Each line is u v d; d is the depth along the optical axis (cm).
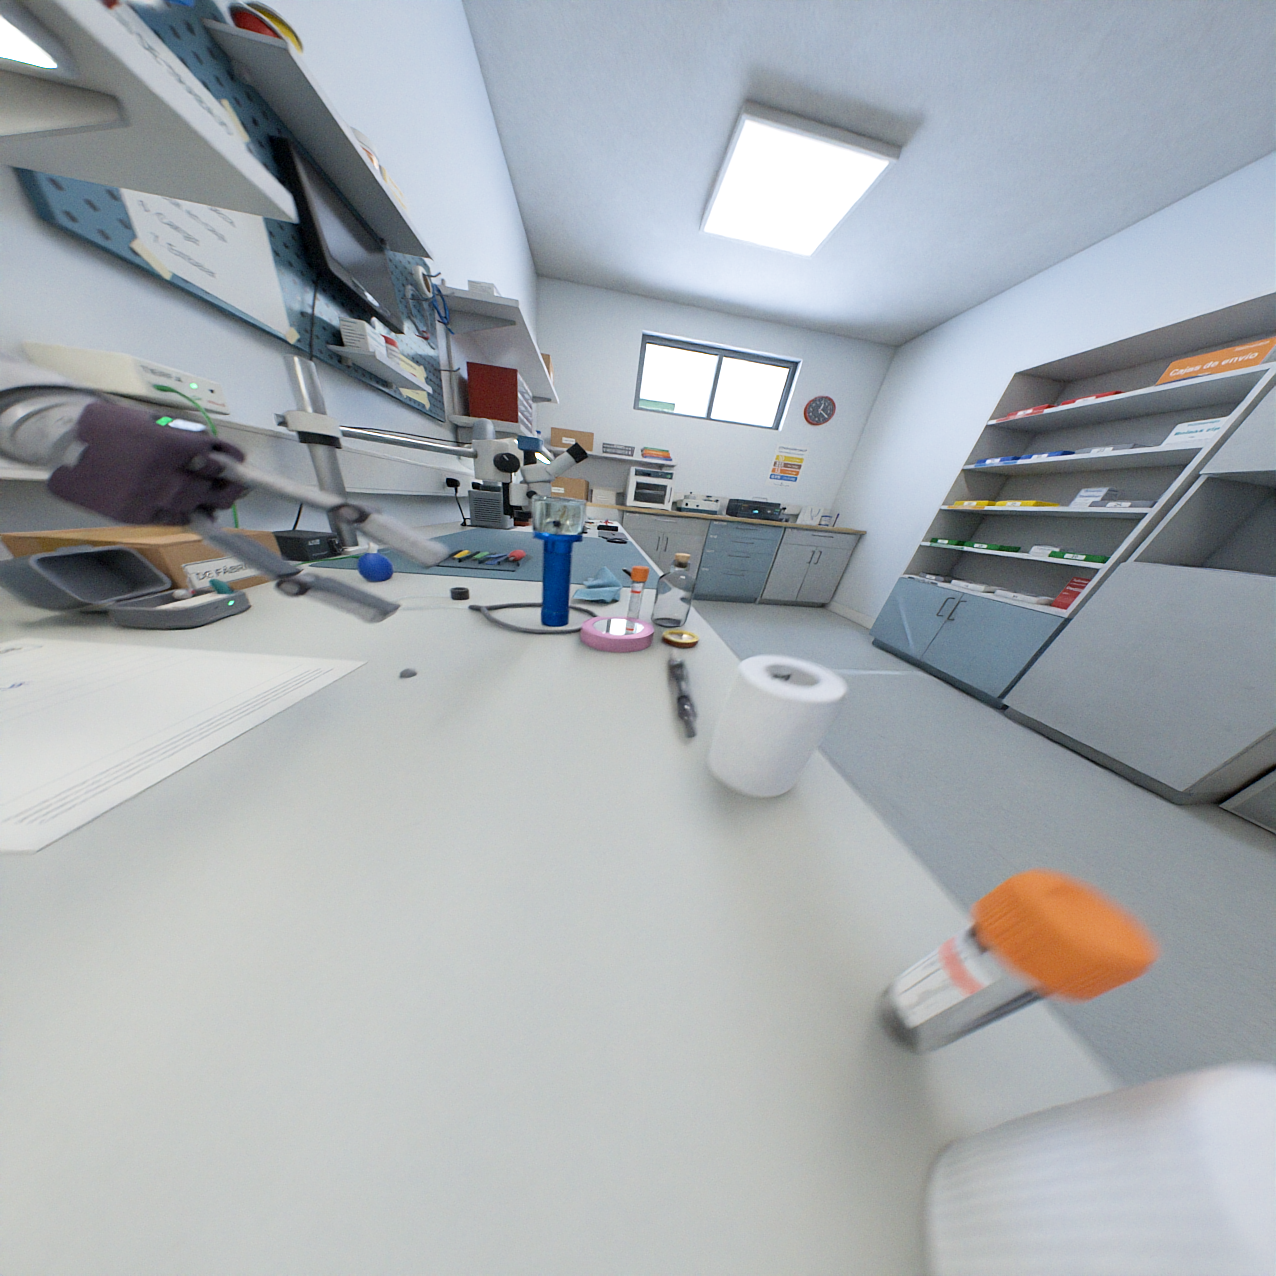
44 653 21.7
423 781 15.3
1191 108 110.1
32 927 9.4
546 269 220.4
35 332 32.5
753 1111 7.7
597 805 15.0
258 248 49.8
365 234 66.5
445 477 108.1
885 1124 7.7
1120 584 121.8
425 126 90.6
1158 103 109.7
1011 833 92.9
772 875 12.8
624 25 104.4
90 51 19.4
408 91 82.5
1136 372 145.0
